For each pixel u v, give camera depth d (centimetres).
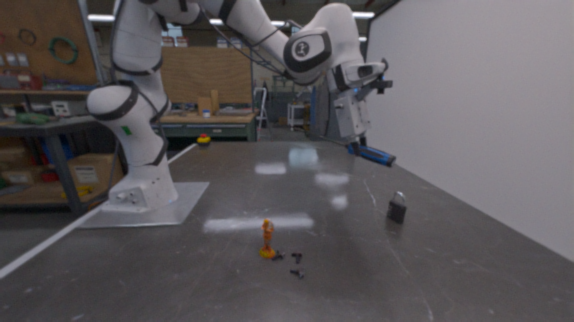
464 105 74.0
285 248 51.2
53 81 172.1
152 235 55.5
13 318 35.2
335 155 129.6
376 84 42.2
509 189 60.5
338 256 48.9
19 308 36.8
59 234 56.2
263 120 673.7
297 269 45.1
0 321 34.7
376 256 49.0
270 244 48.1
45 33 195.4
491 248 52.0
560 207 50.0
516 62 58.5
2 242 157.0
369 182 90.2
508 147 60.6
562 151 49.6
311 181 90.6
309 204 71.7
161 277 42.9
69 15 192.0
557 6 50.3
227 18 47.5
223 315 35.7
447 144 81.2
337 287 41.0
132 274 43.6
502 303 38.4
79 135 227.2
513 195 59.5
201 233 56.4
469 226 60.6
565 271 45.6
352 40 43.0
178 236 55.2
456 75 77.0
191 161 115.7
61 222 181.2
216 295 39.2
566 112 48.9
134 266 45.6
